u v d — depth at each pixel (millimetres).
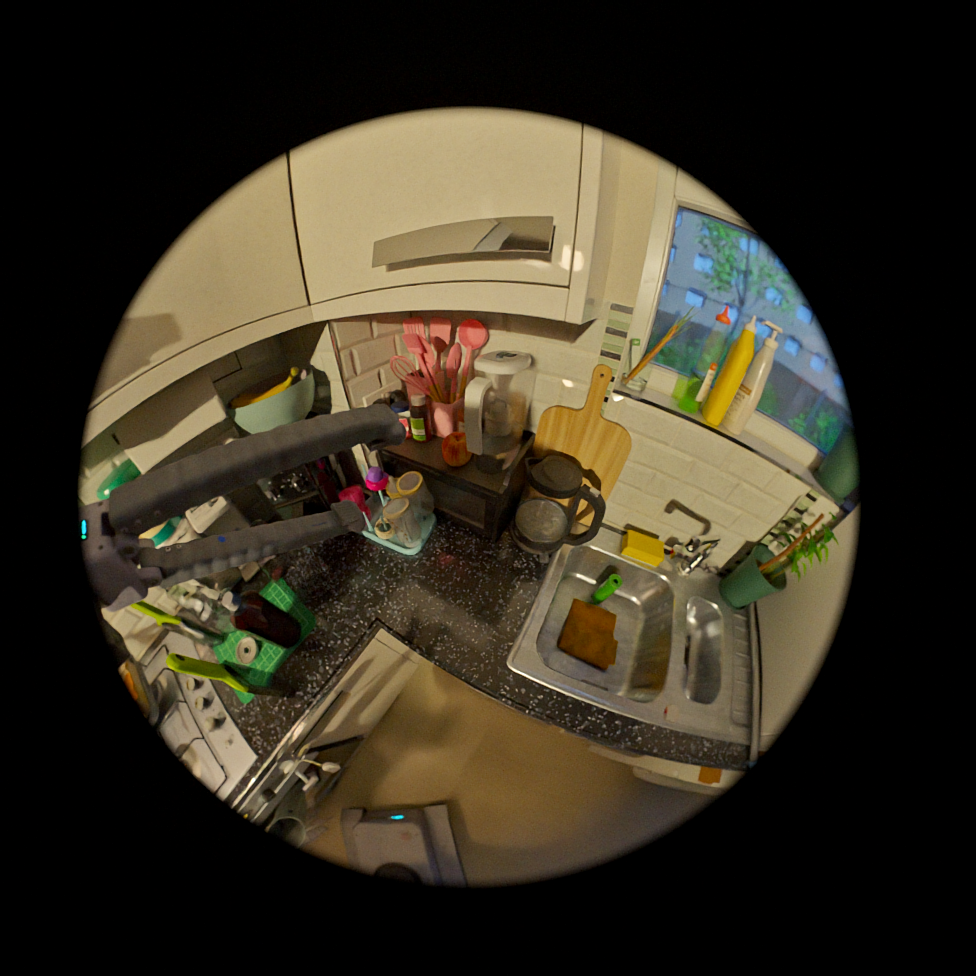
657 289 356
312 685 394
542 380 554
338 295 309
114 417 133
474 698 1046
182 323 175
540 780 726
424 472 625
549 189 121
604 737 326
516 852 454
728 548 512
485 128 87
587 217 128
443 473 585
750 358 270
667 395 488
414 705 1010
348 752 595
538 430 615
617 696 381
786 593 346
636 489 602
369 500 760
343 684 485
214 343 236
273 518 720
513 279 204
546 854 429
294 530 257
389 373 634
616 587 591
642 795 565
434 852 417
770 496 367
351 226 214
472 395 392
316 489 566
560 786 691
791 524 348
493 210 156
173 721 223
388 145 116
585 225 135
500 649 477
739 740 225
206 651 384
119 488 72
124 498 72
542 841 486
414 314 587
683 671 463
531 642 484
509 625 515
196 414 306
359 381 558
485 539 683
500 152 105
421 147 115
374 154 127
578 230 141
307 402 498
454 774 765
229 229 150
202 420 321
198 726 242
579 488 509
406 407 613
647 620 600
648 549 591
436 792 694
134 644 283
